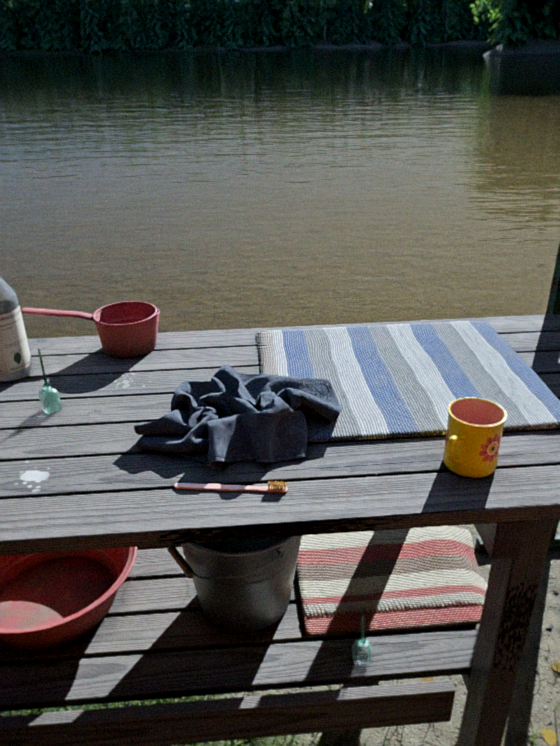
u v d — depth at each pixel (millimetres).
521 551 1005
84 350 1445
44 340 1498
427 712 1211
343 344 1426
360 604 1382
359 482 995
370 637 1324
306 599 1398
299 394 1101
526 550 1005
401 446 1081
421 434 1105
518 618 1078
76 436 1127
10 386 1298
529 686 1576
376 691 1191
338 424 1129
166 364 1374
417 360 1348
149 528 909
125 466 1044
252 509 942
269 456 1029
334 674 1248
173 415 1084
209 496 971
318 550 1531
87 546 908
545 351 1405
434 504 945
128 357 1398
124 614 1397
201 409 1125
